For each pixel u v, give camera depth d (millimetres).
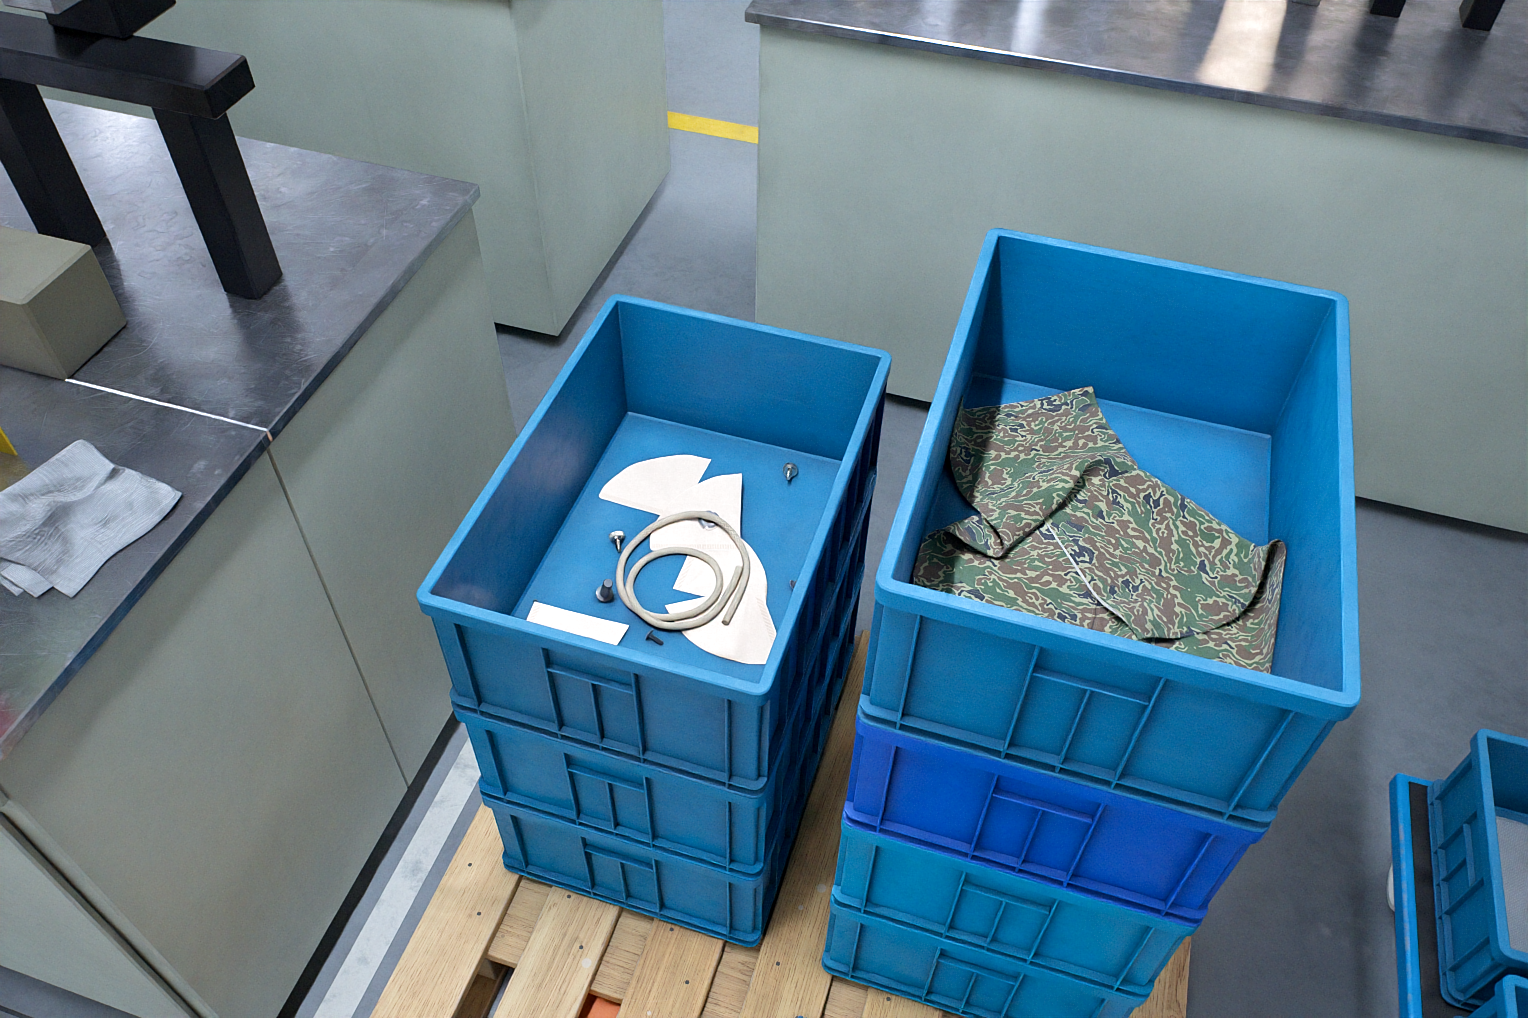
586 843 1510
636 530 1516
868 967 1517
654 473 1581
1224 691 908
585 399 1490
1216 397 1341
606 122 2534
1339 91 1775
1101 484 1295
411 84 2196
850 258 2235
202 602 1223
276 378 1298
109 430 1240
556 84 2257
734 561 1480
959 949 1375
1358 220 1882
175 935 1317
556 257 2449
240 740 1349
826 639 1529
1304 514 1125
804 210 2190
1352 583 957
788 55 1979
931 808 1186
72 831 1116
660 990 1535
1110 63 1823
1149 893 1174
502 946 1593
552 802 1453
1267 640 1137
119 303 1381
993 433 1350
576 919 1597
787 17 1912
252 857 1433
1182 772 1015
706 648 1391
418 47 2133
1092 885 1185
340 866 1660
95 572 1111
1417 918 1593
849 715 1819
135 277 1415
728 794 1276
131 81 1188
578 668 1202
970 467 1313
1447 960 1527
